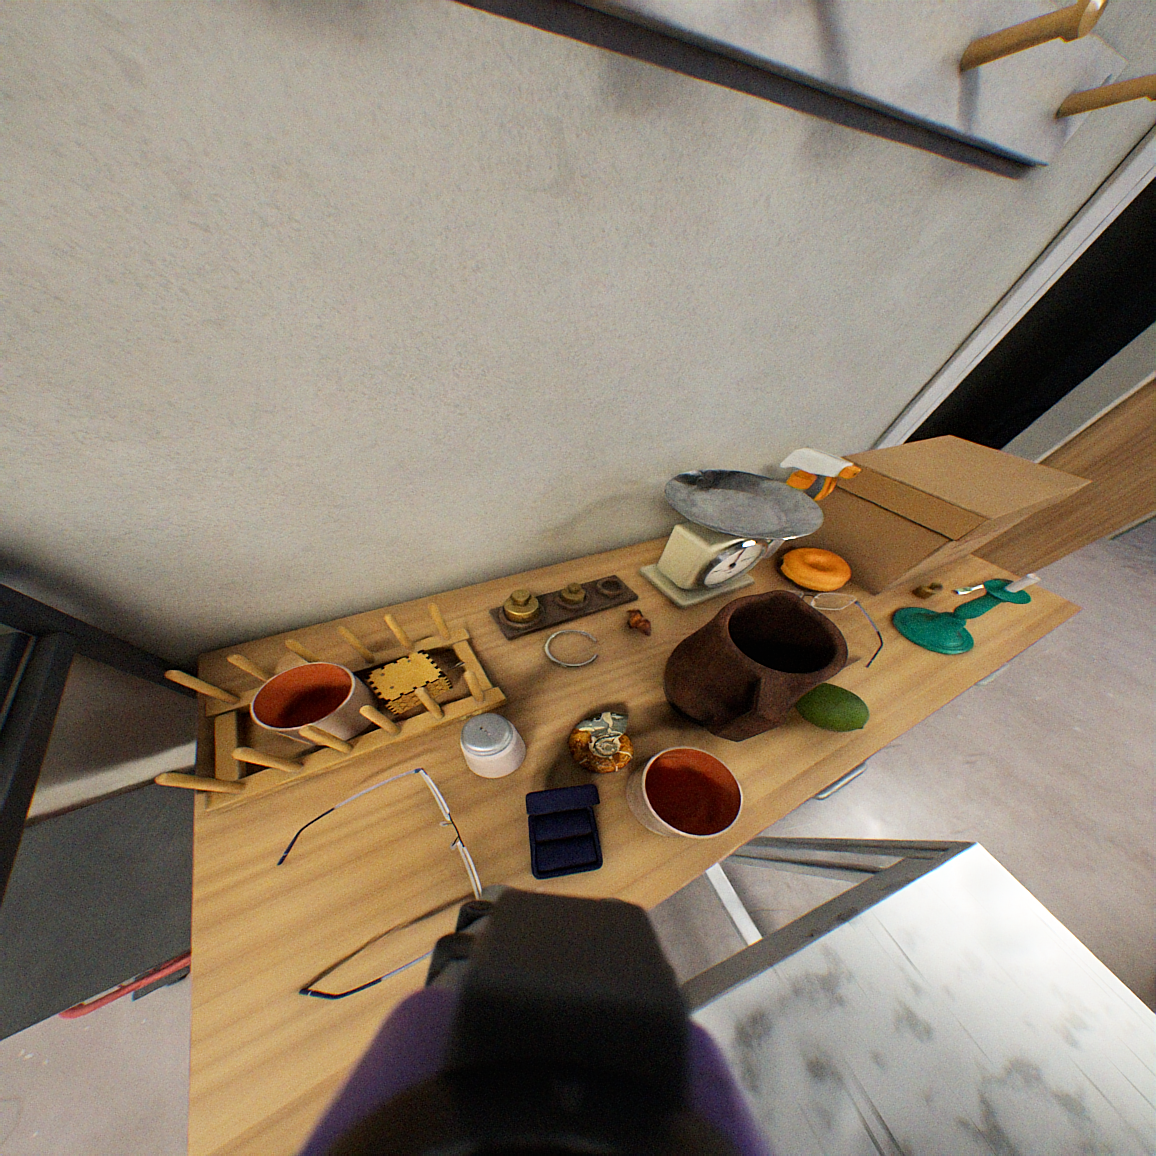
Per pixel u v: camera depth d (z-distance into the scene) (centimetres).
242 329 24.3
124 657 36.7
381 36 18.2
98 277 20.4
